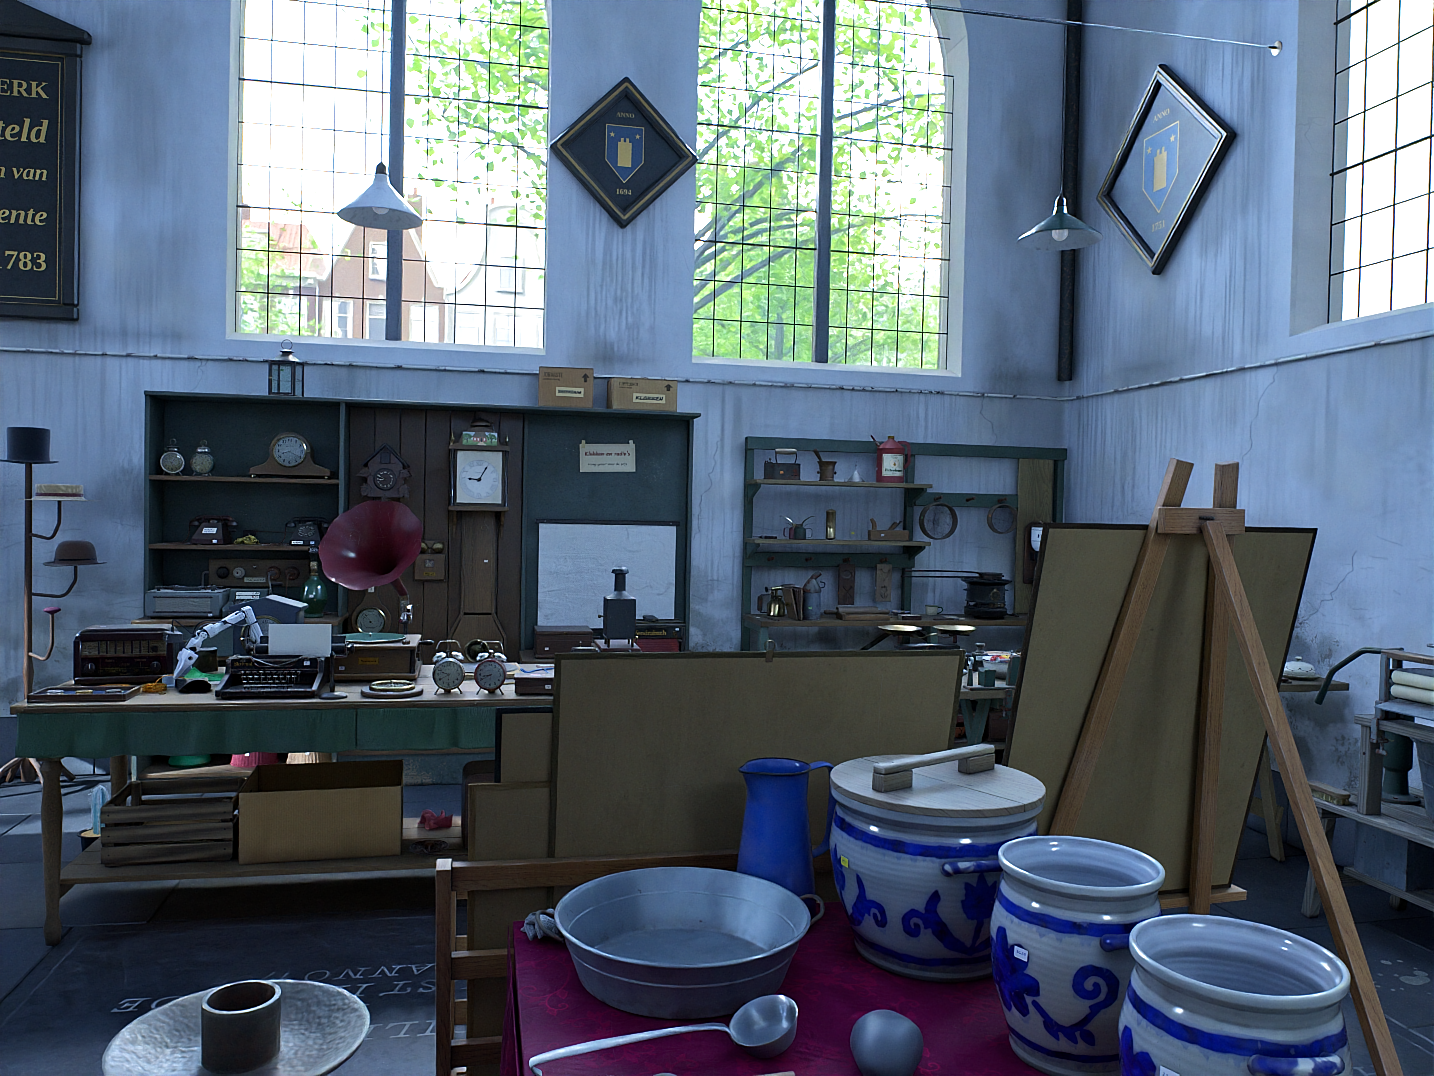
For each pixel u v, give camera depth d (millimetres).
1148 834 2110
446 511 5397
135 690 3275
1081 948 1120
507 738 1658
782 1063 1182
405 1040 2670
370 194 3694
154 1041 396
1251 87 4718
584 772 1691
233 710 3205
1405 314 3906
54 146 4986
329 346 5308
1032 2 6061
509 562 5474
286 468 5088
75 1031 2663
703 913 1556
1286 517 4486
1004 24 6029
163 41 5092
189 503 5164
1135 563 1919
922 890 1356
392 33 5464
